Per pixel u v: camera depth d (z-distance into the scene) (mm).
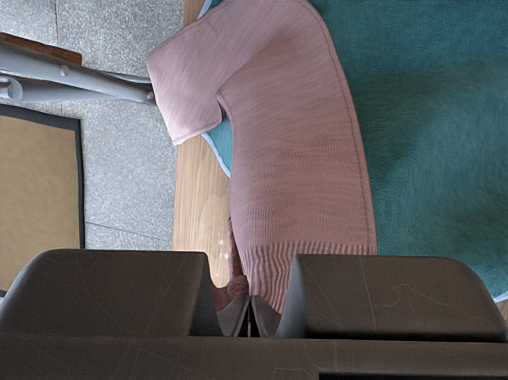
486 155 251
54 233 1123
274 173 189
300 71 248
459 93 235
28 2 915
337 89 228
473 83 240
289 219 167
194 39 296
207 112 308
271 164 195
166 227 1036
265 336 88
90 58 926
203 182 340
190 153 334
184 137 321
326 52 244
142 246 1075
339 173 188
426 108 229
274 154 202
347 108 218
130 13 868
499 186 252
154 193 1009
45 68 304
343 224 171
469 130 234
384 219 194
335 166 191
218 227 352
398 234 194
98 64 926
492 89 240
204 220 353
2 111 1021
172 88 312
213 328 54
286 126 219
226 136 284
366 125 233
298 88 243
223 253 360
